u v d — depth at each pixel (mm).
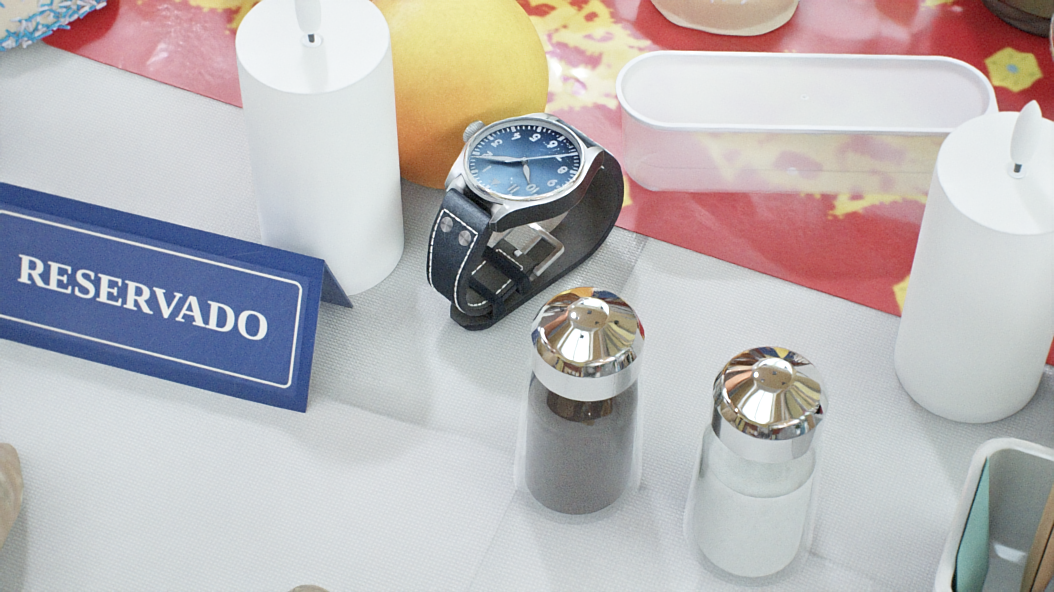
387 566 743
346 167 767
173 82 881
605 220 827
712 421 698
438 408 782
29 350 797
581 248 828
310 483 764
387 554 746
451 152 810
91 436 775
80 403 783
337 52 749
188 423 779
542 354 700
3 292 792
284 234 796
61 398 785
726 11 897
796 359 694
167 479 764
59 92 877
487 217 771
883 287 826
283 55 748
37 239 781
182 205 842
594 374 695
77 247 779
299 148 757
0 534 714
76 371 792
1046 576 694
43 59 888
